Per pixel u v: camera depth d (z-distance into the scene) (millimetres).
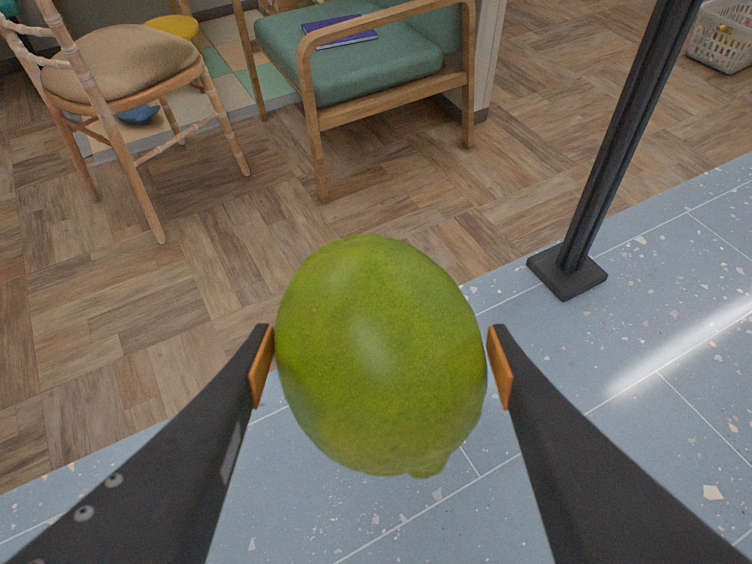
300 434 418
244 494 387
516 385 113
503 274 524
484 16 1616
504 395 118
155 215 1506
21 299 1442
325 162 1819
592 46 2348
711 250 539
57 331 1367
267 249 1548
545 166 1779
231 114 2024
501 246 1536
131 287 1462
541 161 1798
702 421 416
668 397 431
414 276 123
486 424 420
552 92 2093
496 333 132
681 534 76
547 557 355
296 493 387
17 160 1873
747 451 399
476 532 367
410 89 1548
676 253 537
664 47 323
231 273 1489
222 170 1803
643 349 462
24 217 1667
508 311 493
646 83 344
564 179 1732
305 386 120
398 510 378
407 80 1549
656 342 467
